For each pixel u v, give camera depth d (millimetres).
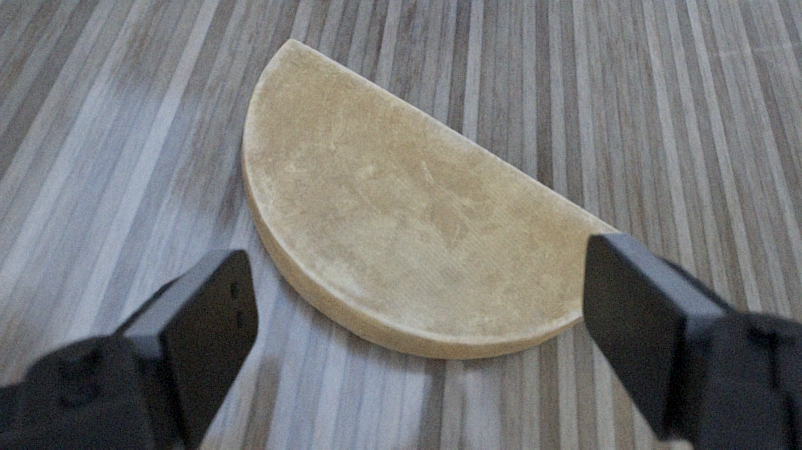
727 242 201
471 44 225
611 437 160
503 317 141
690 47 248
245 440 143
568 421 160
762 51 255
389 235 146
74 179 168
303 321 160
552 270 149
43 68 185
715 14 262
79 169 170
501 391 161
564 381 166
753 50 255
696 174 213
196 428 80
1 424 61
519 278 147
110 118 180
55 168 169
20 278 152
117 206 167
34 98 179
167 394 75
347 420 150
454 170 158
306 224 146
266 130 157
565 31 238
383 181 154
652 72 236
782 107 240
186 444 79
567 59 230
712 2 266
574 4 248
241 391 149
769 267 199
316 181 152
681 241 197
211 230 168
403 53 216
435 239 148
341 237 145
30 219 160
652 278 81
